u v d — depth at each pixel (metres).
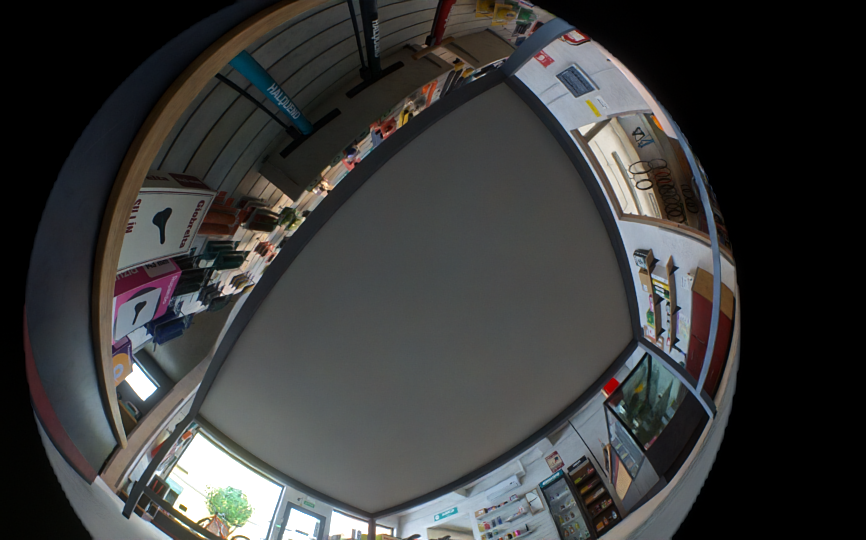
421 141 0.457
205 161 0.415
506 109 0.389
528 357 0.696
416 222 0.544
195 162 0.383
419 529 4.877
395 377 0.728
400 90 0.553
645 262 1.449
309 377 0.735
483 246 0.561
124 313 0.289
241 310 0.602
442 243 0.563
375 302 0.630
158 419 1.492
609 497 1.992
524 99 0.354
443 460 0.914
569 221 0.510
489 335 0.665
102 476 0.510
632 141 1.282
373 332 0.666
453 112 0.414
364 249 0.574
